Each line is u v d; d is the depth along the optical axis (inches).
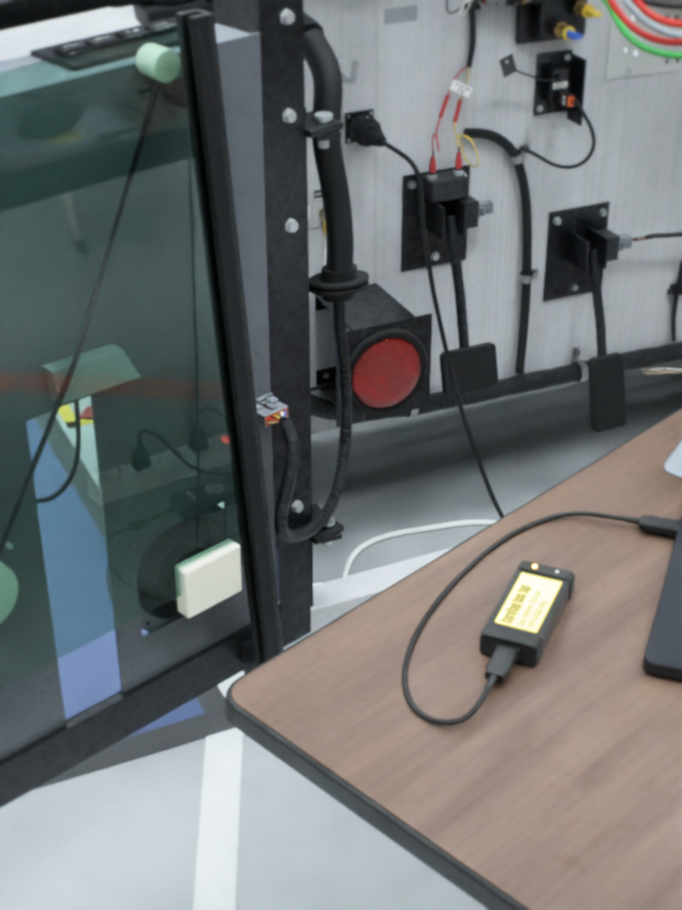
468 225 83.88
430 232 85.58
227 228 57.97
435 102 81.76
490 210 84.38
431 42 79.85
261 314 64.61
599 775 35.98
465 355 85.02
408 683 39.01
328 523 73.27
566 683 38.98
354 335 80.62
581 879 33.10
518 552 44.18
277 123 60.95
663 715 37.86
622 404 91.68
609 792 35.48
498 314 90.83
